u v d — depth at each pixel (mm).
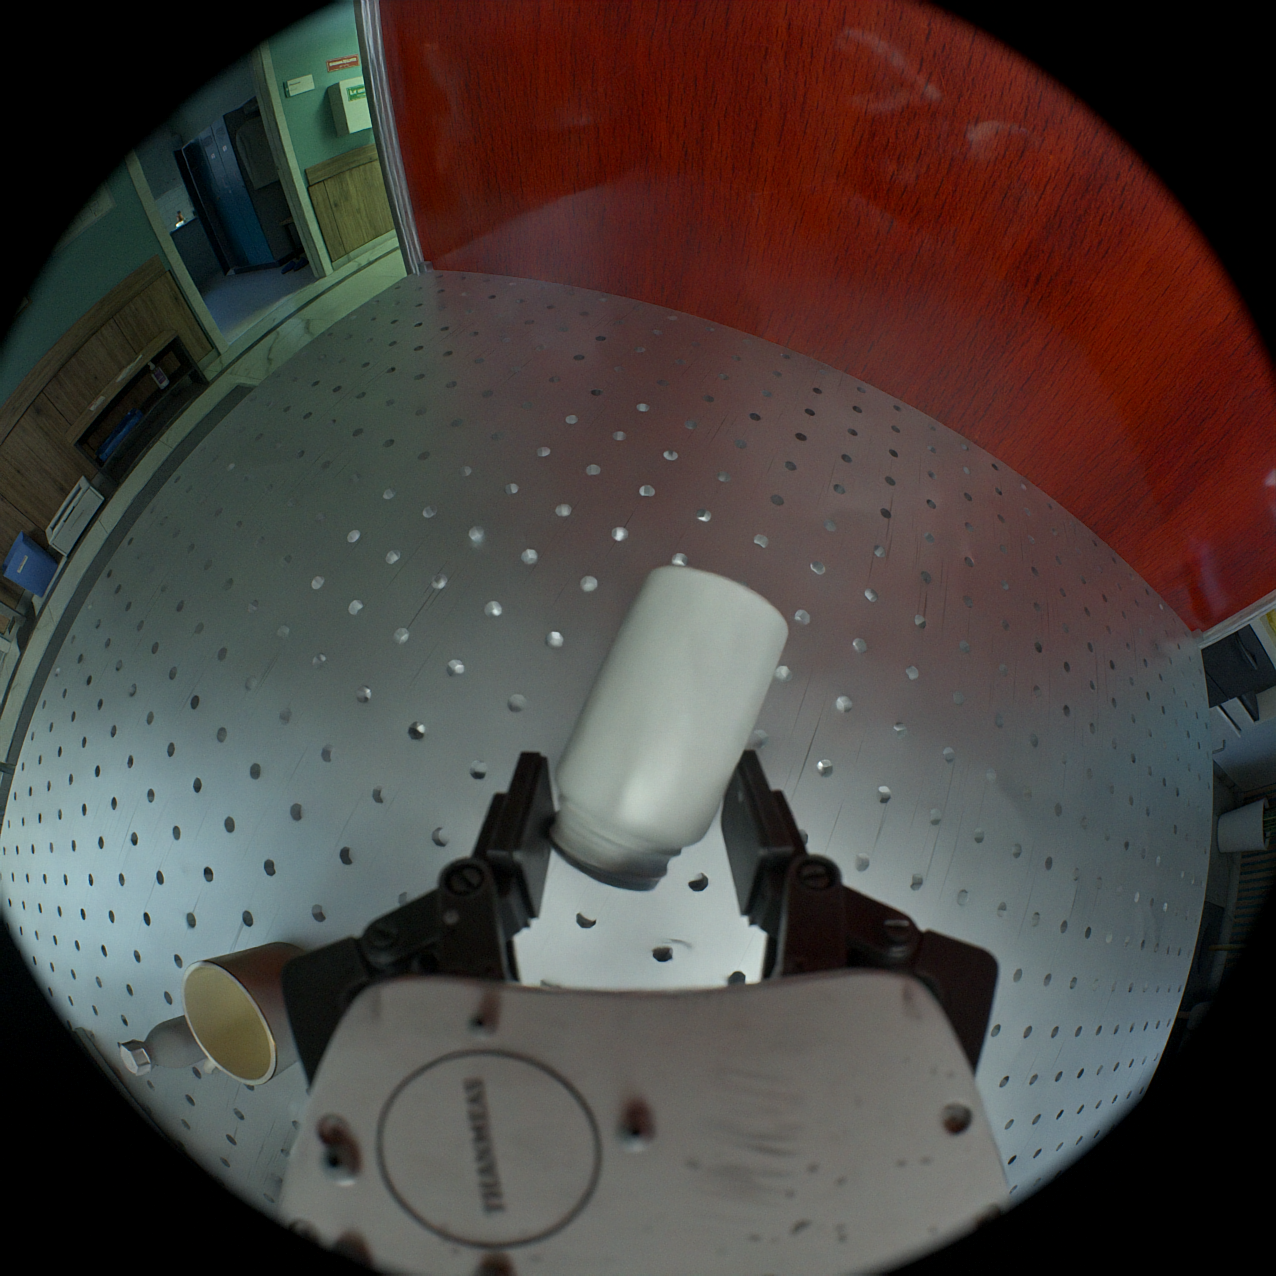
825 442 396
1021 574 353
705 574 112
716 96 226
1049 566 363
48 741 202
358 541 320
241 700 259
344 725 261
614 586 315
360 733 260
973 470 410
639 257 438
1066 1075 139
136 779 216
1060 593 357
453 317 468
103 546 1193
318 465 354
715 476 364
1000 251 235
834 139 226
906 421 431
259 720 254
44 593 1057
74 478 1154
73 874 158
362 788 245
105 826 191
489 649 290
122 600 280
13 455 666
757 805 98
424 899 78
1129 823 245
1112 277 171
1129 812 249
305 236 1882
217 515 332
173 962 161
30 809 163
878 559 341
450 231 471
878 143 210
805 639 306
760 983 55
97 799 198
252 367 1719
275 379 421
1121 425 277
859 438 405
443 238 485
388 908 216
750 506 353
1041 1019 176
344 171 1702
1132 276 153
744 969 215
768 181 296
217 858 208
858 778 267
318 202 1729
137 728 234
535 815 103
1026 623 328
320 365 428
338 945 64
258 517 327
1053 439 356
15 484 739
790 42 147
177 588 291
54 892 139
